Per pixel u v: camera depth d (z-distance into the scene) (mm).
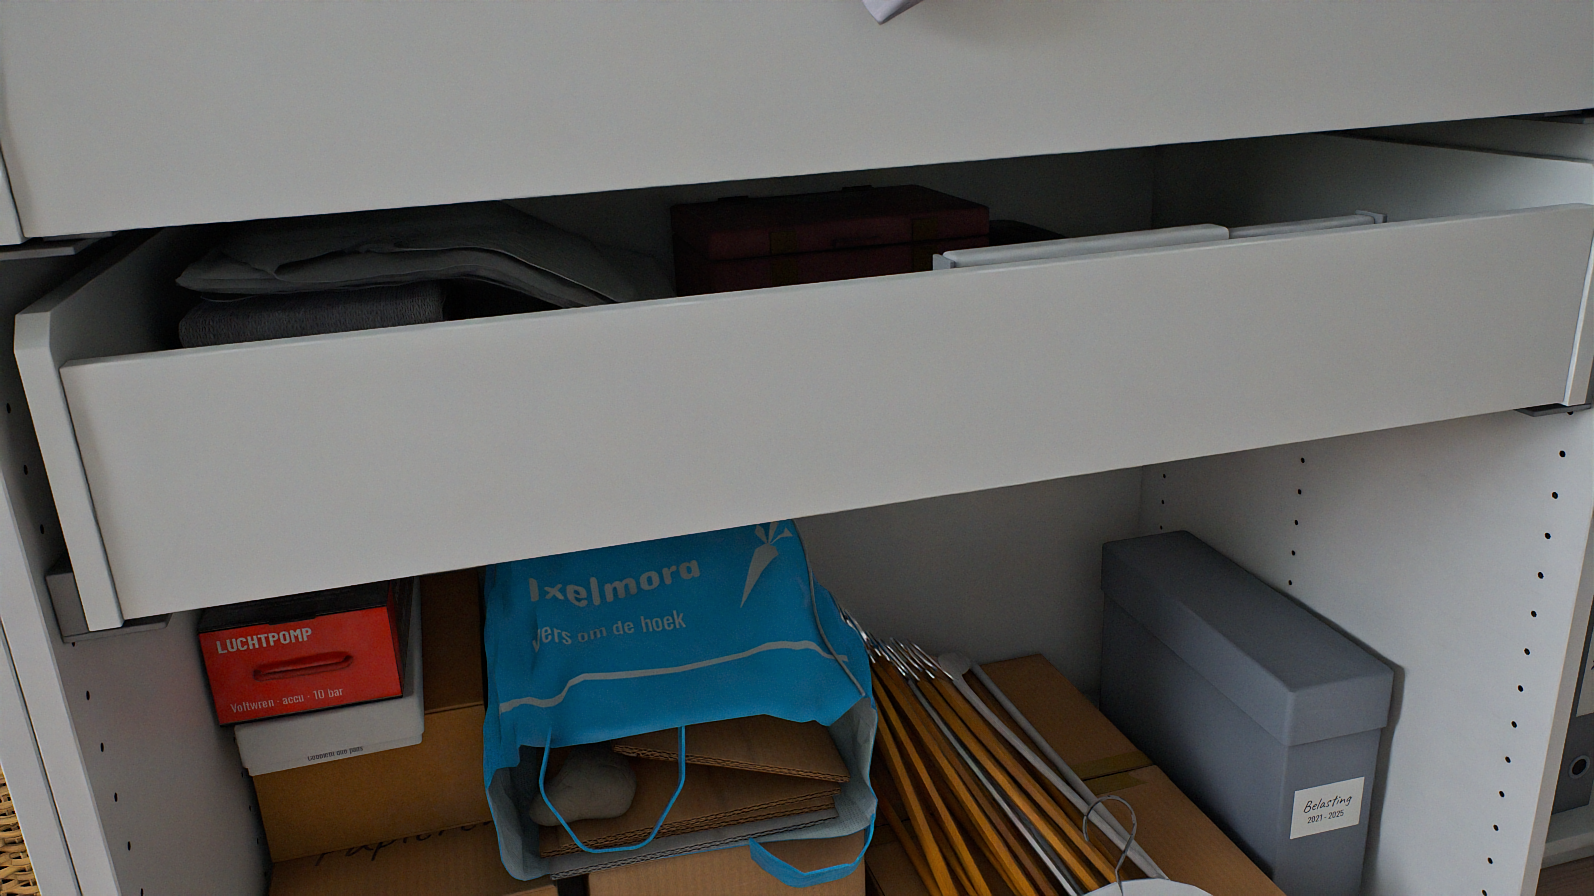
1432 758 1040
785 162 635
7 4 524
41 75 535
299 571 635
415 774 1005
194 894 793
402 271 743
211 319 751
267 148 568
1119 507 1445
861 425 695
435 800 1017
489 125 591
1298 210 1064
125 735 699
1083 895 961
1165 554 1288
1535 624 917
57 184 550
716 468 679
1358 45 703
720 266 960
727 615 1017
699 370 658
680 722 926
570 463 656
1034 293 698
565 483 658
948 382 701
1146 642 1261
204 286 735
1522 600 926
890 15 614
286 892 964
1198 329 735
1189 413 752
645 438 662
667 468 671
